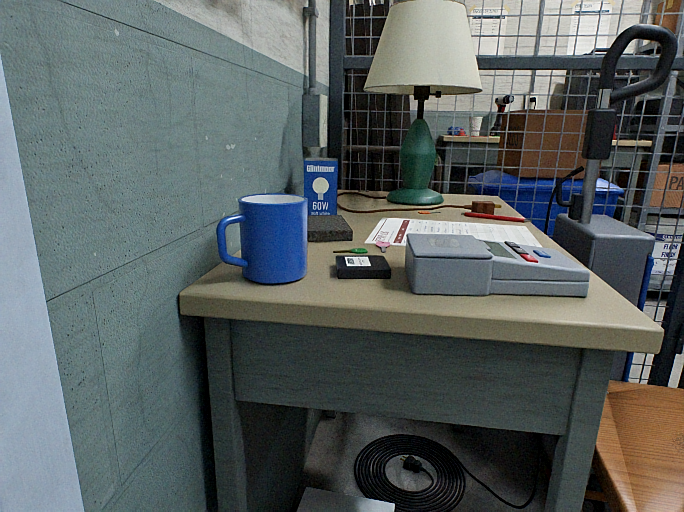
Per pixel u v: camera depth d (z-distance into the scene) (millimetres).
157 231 448
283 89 848
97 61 349
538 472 1121
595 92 2408
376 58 1009
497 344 481
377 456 1310
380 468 1264
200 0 507
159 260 455
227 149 606
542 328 440
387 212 977
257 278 516
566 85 2589
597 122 975
